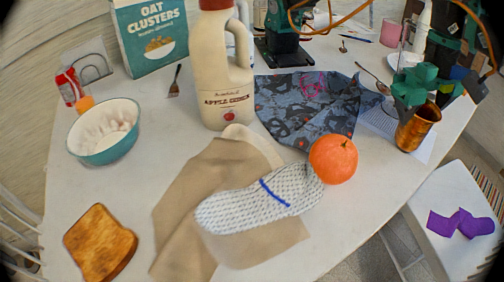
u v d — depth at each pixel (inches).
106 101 16.55
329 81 20.38
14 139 24.15
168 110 19.53
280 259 10.93
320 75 19.67
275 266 10.68
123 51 21.61
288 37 23.94
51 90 24.82
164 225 12.23
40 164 29.39
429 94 20.96
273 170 14.68
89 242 10.75
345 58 25.79
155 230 11.92
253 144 15.23
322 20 31.52
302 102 19.31
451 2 7.35
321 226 12.06
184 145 16.61
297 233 11.63
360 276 34.46
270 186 13.22
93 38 22.44
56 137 17.94
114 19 19.12
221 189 13.11
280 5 20.78
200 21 12.68
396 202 12.60
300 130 15.64
